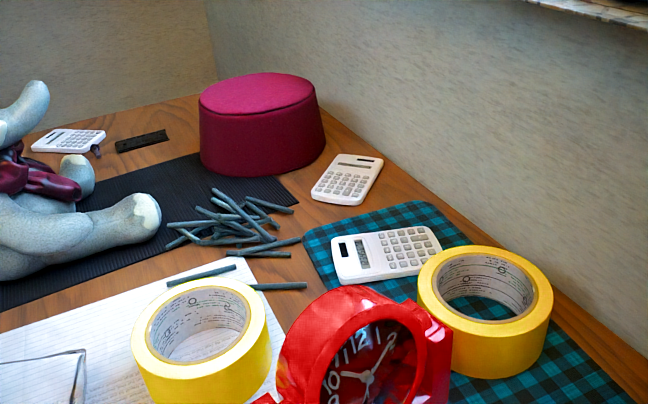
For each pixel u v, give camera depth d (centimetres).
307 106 69.2
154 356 37.6
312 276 51.1
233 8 127.9
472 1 48.8
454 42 53.0
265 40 111.3
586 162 41.7
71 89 151.7
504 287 44.7
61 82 149.5
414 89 62.5
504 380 38.9
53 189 54.0
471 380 39.2
